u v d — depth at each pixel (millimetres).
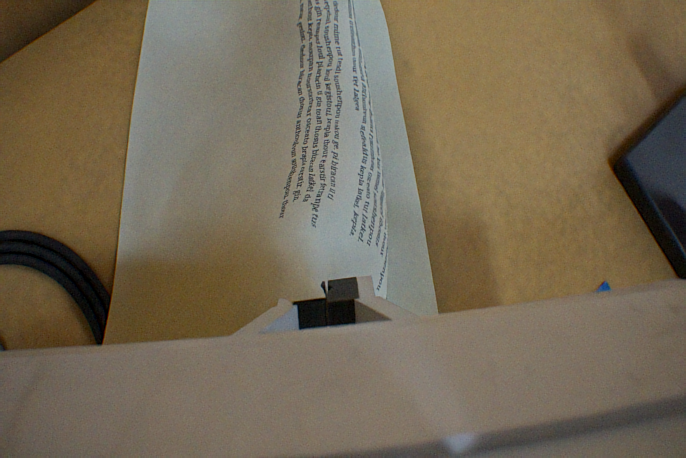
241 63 228
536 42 268
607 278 229
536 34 270
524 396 78
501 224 233
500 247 230
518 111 253
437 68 257
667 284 106
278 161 188
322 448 73
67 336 203
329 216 169
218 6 255
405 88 252
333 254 166
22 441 76
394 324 104
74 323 205
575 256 231
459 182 238
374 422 77
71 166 227
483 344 93
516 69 261
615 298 102
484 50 263
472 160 243
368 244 177
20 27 253
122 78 244
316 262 155
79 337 204
